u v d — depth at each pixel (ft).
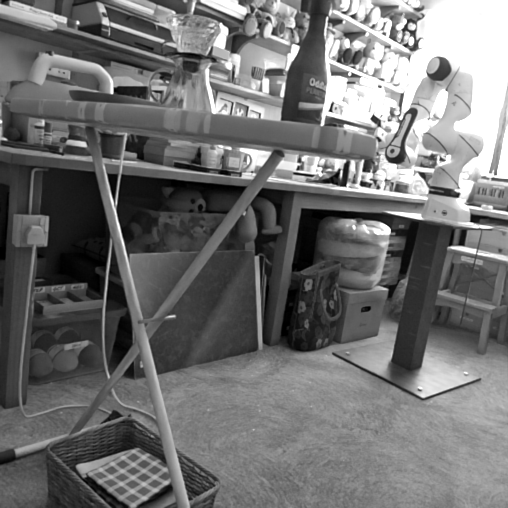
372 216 10.819
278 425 5.361
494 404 6.735
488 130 11.768
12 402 4.921
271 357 7.213
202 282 6.666
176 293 3.355
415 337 7.300
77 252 8.346
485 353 8.807
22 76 7.138
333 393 6.338
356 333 8.450
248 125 2.308
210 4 8.084
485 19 11.601
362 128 12.833
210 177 5.954
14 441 4.422
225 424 5.223
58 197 7.906
